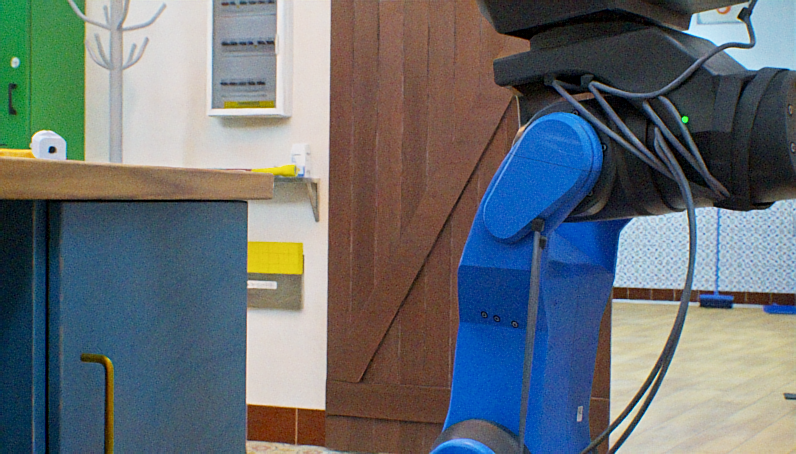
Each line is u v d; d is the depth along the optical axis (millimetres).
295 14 3815
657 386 889
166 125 3978
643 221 9276
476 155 3545
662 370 887
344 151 3697
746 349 6473
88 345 1135
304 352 3841
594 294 1088
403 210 3641
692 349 6441
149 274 1256
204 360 1398
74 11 3991
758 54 8970
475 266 1046
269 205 3865
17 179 979
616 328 7433
